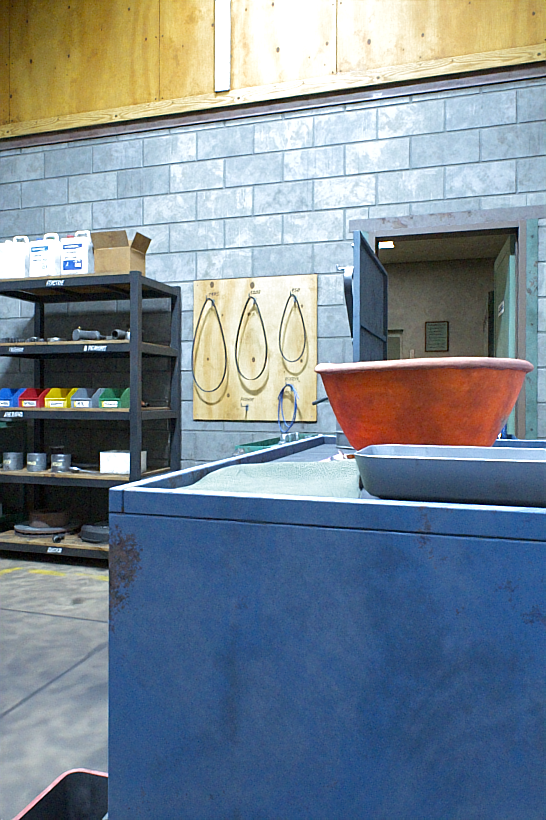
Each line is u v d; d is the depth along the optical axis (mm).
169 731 444
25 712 2064
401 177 3830
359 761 404
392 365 640
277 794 420
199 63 4208
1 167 4700
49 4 4556
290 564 418
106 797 1333
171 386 4186
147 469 4089
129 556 453
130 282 3681
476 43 3686
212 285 4180
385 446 539
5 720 2012
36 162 4608
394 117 3842
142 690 450
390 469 435
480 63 3664
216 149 4188
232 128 4154
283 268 4051
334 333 3952
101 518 4449
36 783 1685
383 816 400
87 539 3850
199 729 437
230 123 4159
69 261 3868
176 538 442
